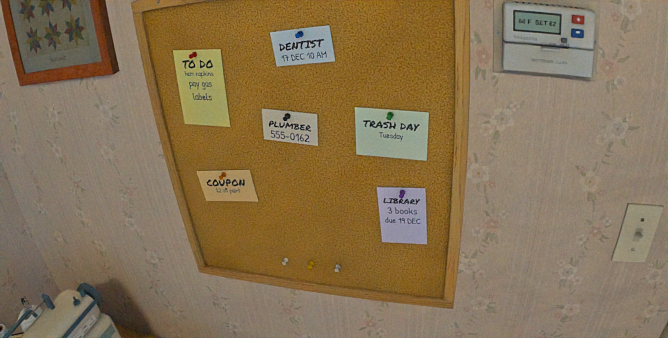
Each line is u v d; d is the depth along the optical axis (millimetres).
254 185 774
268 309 953
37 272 1175
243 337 1039
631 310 686
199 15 642
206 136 752
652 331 693
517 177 638
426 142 640
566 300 719
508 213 672
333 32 600
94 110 821
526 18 499
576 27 482
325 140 690
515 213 668
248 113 705
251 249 855
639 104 521
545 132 591
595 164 587
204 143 761
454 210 677
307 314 923
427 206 695
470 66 580
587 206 622
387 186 698
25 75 814
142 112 785
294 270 849
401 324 860
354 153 686
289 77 654
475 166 651
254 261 869
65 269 1176
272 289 915
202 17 642
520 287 734
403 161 669
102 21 690
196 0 624
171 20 659
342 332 922
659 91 500
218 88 696
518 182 642
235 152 751
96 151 876
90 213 990
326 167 713
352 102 645
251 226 824
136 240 979
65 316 817
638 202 589
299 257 828
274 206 784
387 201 709
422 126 630
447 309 807
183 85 712
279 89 669
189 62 687
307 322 937
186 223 866
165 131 766
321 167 716
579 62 503
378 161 681
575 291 704
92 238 1039
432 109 615
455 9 530
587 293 698
